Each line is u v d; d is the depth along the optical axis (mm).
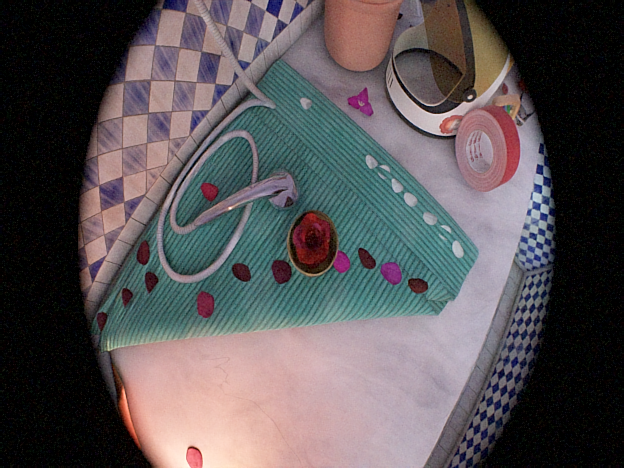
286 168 484
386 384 422
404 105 513
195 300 420
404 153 524
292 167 485
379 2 397
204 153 475
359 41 480
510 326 1158
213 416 405
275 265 435
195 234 452
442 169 517
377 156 500
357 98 539
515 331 1098
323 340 438
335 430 404
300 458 393
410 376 425
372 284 427
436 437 400
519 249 1190
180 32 328
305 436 402
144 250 443
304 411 411
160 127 394
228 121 502
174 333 403
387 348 436
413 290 420
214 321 406
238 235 440
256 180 466
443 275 453
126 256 465
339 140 513
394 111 548
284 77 542
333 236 428
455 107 442
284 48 575
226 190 472
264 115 519
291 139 506
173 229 441
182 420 401
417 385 421
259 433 401
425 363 430
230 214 462
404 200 484
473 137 470
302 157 497
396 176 490
